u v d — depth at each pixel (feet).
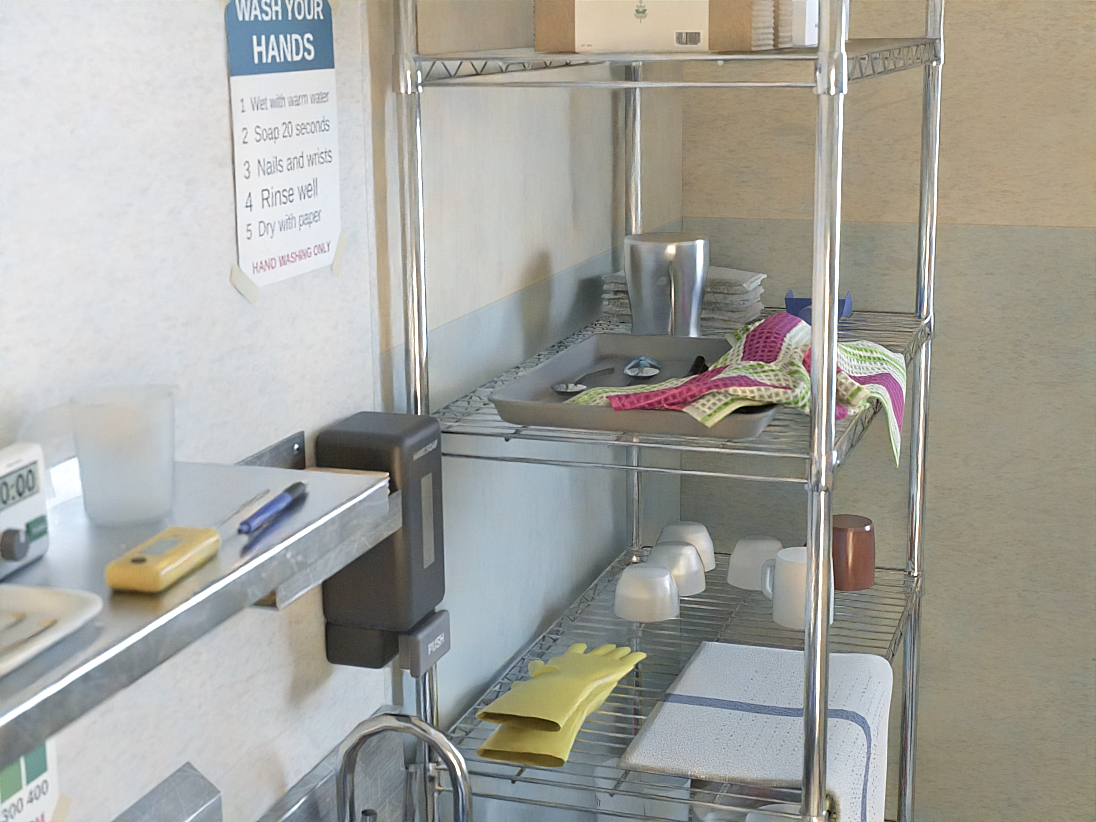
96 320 4.196
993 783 9.662
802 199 9.296
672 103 9.200
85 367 4.164
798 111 9.201
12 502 3.542
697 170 9.448
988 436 9.249
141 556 3.496
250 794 5.104
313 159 5.217
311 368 5.314
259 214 4.923
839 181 5.289
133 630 3.237
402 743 5.992
